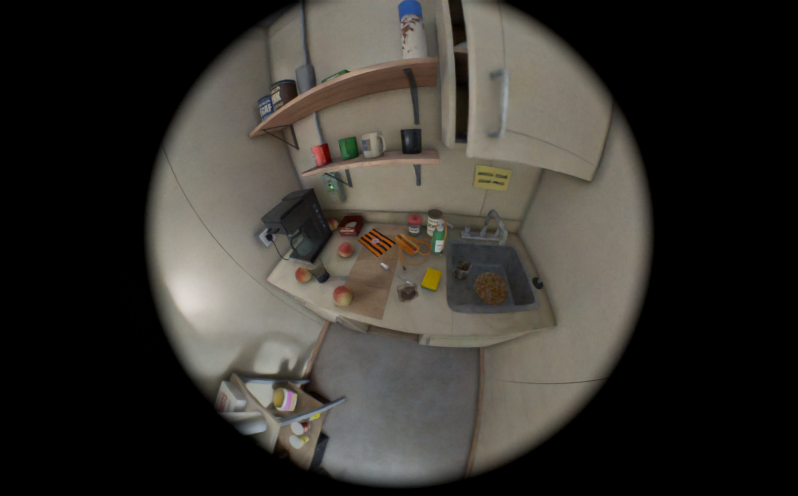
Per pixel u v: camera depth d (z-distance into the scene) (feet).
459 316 1.413
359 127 1.803
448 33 0.363
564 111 0.332
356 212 2.929
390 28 0.659
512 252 2.114
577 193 0.869
